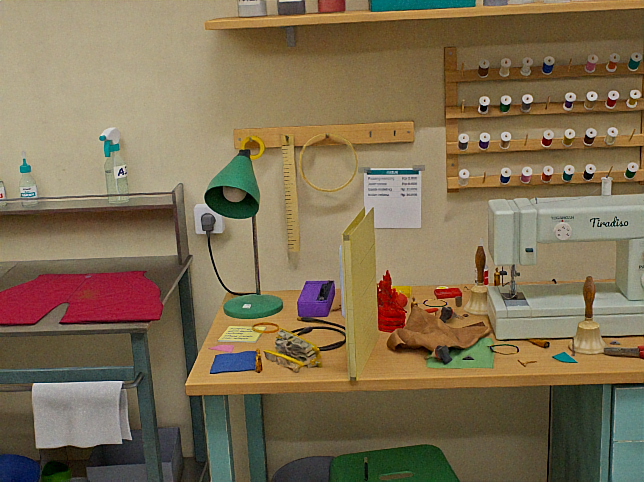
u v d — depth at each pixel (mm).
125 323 2034
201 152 2455
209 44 2380
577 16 2319
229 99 2415
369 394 2616
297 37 2365
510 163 2425
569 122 2389
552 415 2607
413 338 2040
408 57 2365
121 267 2443
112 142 2389
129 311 2093
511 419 2616
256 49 2378
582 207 2030
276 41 2370
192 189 2483
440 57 2361
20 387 1995
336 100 2403
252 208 2262
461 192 2451
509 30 2336
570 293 2144
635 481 1982
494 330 2107
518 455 2644
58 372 2050
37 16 2381
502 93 2378
